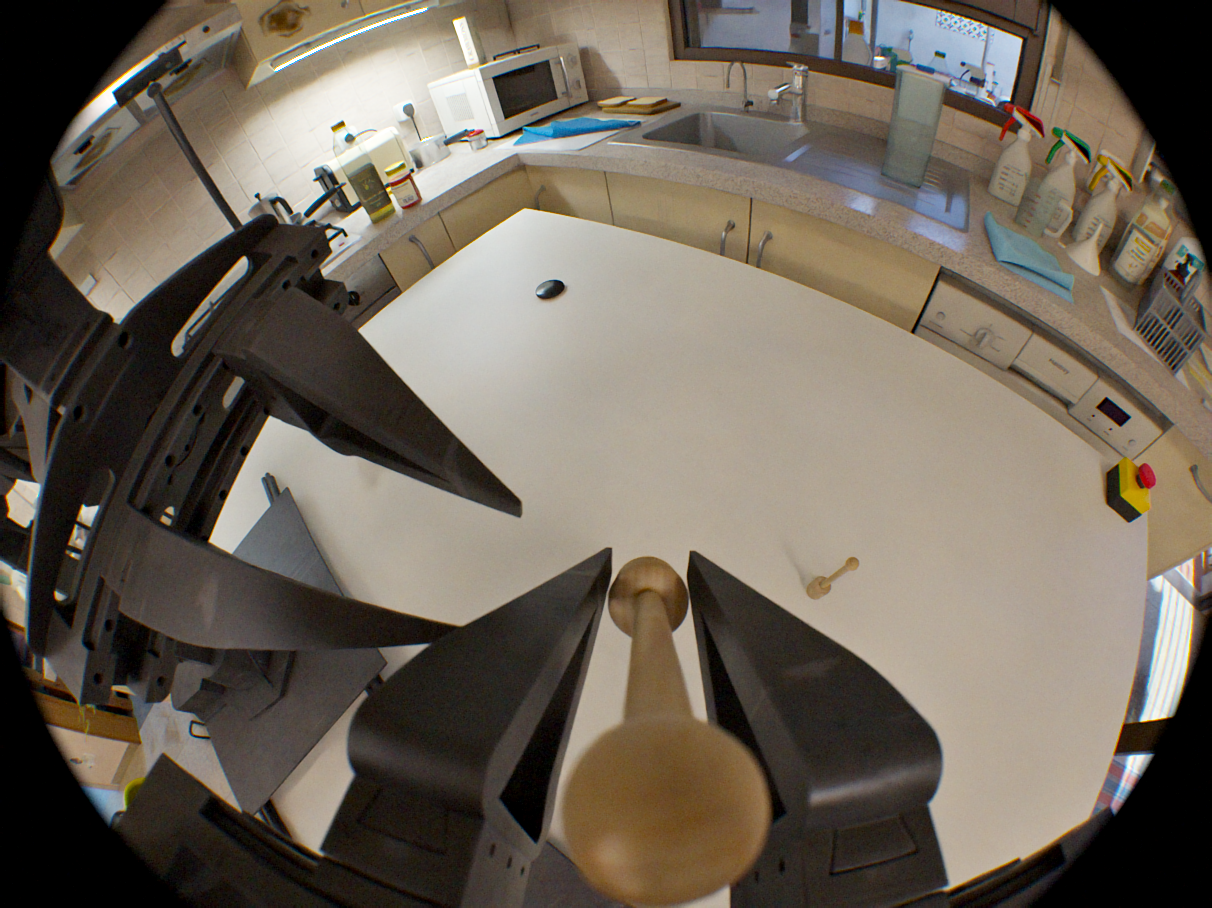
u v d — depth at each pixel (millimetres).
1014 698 254
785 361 551
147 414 66
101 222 452
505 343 668
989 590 328
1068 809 142
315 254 100
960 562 355
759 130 910
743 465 476
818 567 394
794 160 689
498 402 596
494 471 530
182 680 326
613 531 459
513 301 733
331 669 381
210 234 786
